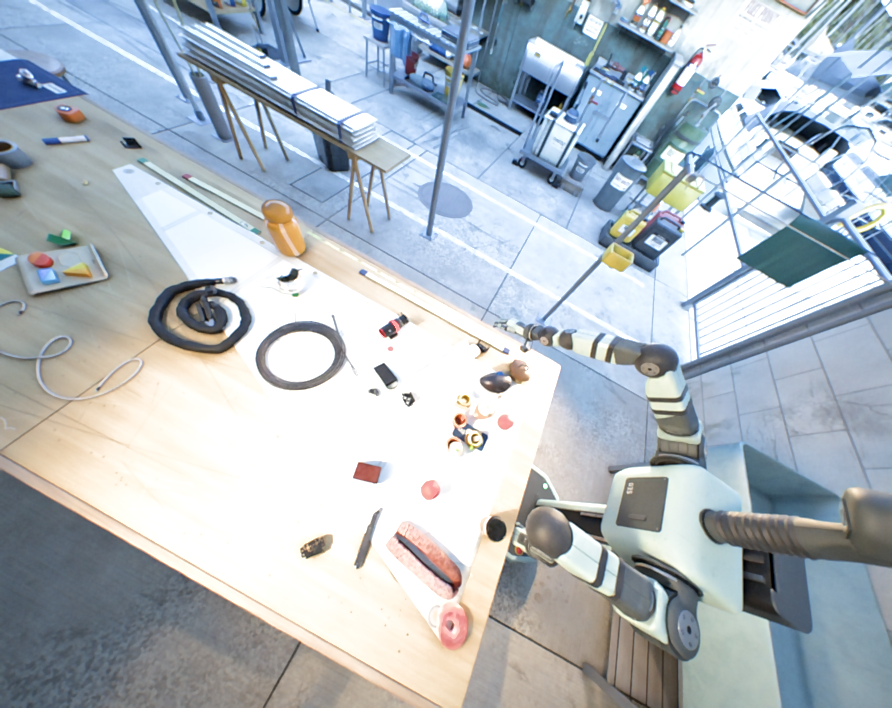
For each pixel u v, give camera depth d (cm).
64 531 111.7
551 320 244.9
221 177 118.4
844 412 138.6
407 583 70.5
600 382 225.6
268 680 107.5
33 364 71.5
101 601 105.9
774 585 55.9
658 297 307.7
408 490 80.5
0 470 115.0
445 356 103.8
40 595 102.8
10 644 96.2
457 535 78.4
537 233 304.3
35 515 111.7
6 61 117.0
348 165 264.0
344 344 95.4
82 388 71.8
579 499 174.6
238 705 102.9
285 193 232.5
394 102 360.8
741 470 113.8
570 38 395.5
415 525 76.9
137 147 113.5
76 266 83.1
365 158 182.1
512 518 84.5
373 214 248.9
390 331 94.7
